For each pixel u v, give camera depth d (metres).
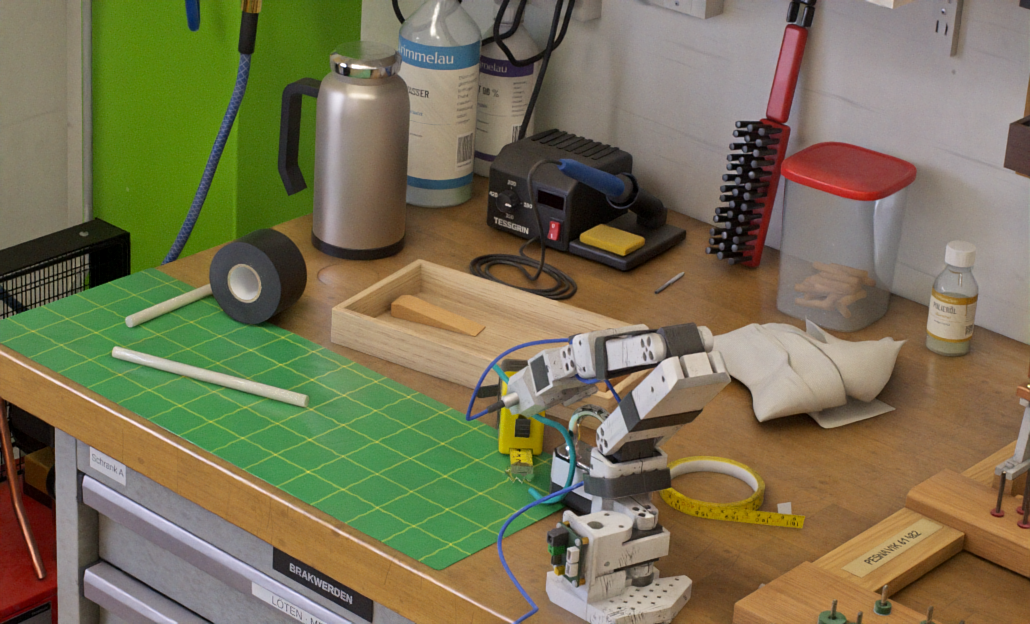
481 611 1.975
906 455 2.241
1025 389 2.099
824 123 2.575
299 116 2.611
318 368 2.334
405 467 2.168
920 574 2.039
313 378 2.315
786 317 2.497
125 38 2.990
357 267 2.552
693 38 2.662
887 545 2.052
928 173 2.504
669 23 2.678
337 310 2.373
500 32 2.739
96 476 2.324
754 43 2.609
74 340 2.360
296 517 2.101
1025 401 2.102
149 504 2.279
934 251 2.524
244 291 2.417
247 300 2.401
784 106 2.558
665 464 1.975
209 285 2.462
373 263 2.563
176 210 3.011
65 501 2.369
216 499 2.170
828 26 2.539
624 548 1.946
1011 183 2.441
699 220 2.714
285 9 2.895
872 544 2.053
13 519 2.768
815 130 2.585
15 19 3.318
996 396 2.360
